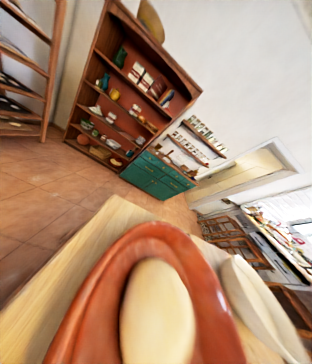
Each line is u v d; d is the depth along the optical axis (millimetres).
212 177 2800
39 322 134
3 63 856
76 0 860
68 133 1418
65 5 597
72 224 824
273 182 1624
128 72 1091
